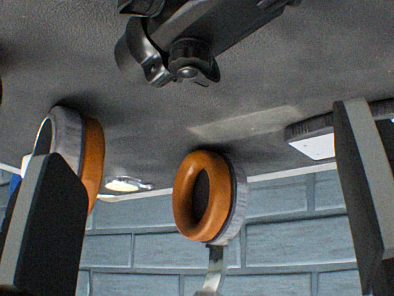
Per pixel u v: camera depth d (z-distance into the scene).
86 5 0.203
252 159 0.451
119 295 0.704
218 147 0.416
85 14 0.211
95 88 0.296
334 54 0.245
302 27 0.220
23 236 0.079
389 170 0.067
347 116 0.077
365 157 0.070
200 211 0.420
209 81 0.163
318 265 0.524
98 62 0.261
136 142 0.406
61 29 0.223
